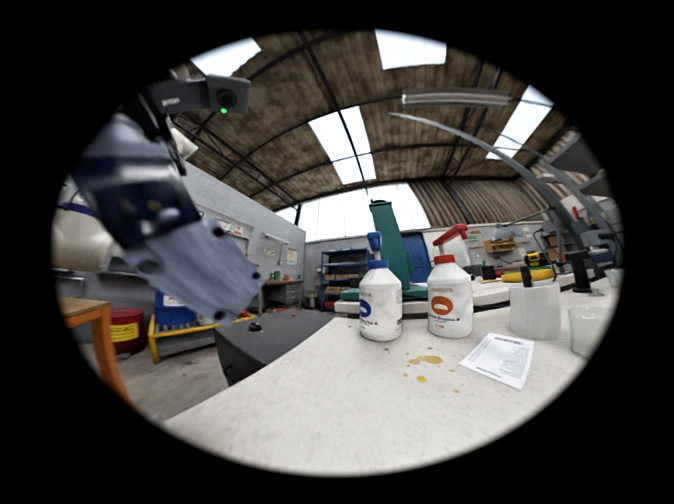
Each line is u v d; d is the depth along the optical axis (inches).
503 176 60.20
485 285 11.19
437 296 6.23
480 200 76.47
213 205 45.03
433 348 4.01
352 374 3.05
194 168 29.51
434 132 44.99
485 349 2.33
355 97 27.23
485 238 67.44
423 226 94.97
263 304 69.73
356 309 12.15
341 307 12.79
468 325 4.24
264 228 81.72
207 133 31.47
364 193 130.05
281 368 3.20
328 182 125.74
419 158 78.49
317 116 41.84
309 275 119.15
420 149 67.27
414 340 5.36
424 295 10.70
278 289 69.10
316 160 90.73
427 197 100.33
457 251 352.02
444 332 4.86
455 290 5.37
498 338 2.55
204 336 23.32
